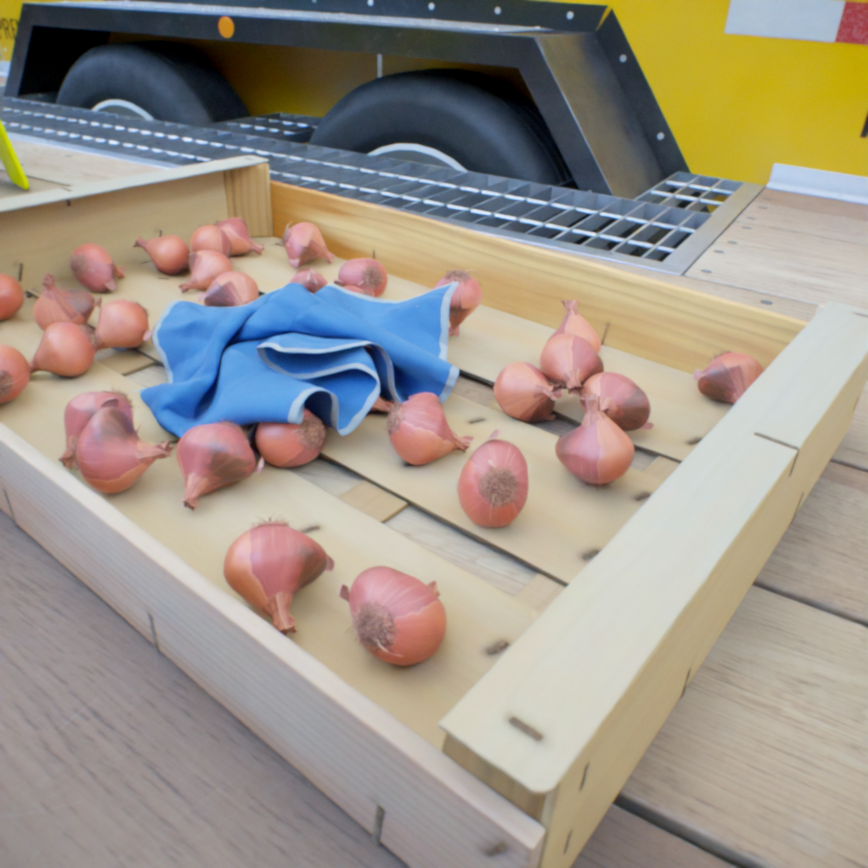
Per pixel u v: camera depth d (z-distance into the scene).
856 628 0.329
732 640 0.321
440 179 1.097
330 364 0.430
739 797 0.257
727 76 1.087
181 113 1.394
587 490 0.402
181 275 0.666
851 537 0.386
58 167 1.023
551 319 0.588
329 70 1.426
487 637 0.309
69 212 0.620
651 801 0.255
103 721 0.273
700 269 0.751
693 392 0.505
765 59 1.052
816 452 0.366
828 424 0.364
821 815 0.252
